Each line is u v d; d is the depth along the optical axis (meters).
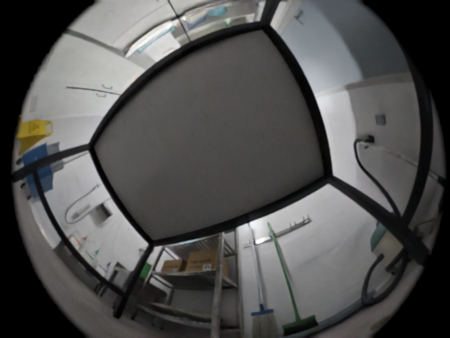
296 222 1.231
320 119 0.464
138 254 1.251
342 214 0.919
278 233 1.214
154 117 0.515
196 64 0.426
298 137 0.544
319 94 0.866
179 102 0.495
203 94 0.484
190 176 0.621
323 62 0.606
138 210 0.718
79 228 0.578
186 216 0.712
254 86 0.468
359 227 0.657
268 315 0.425
